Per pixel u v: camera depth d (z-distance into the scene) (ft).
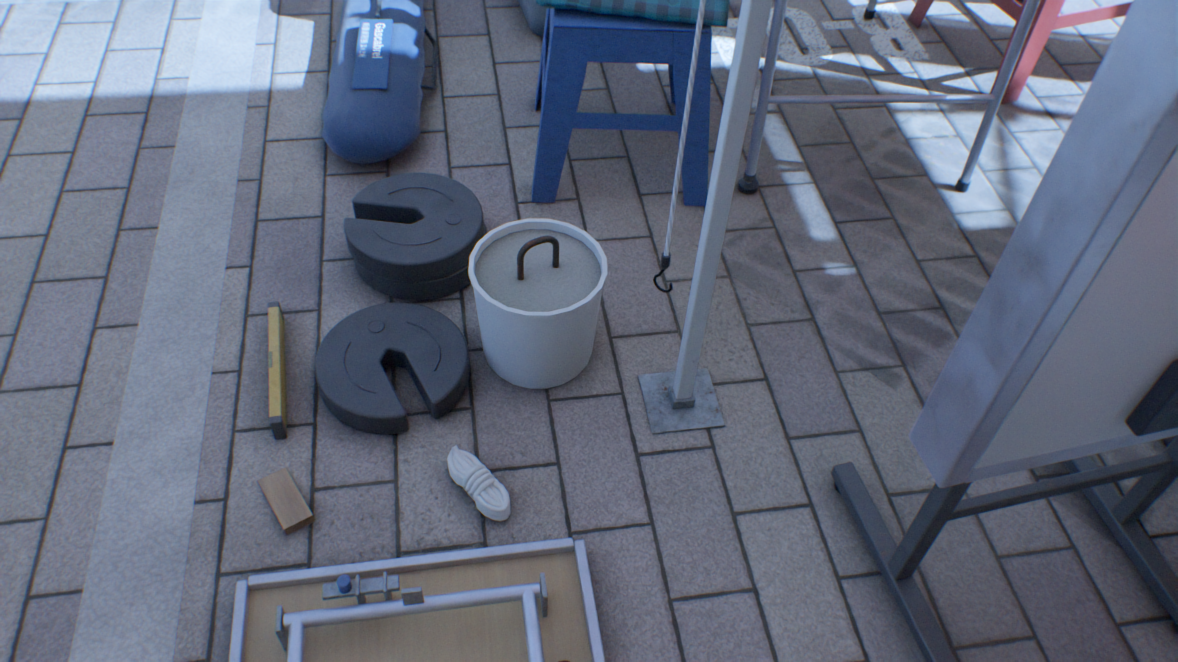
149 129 5.806
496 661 3.645
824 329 4.972
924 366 4.834
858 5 7.221
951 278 5.276
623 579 3.967
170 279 4.978
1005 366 2.703
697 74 4.999
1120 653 3.855
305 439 4.355
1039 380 2.772
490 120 6.037
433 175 5.179
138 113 5.906
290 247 5.184
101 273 4.985
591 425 4.487
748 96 3.249
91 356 4.614
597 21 4.835
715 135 6.047
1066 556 4.141
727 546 4.094
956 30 7.051
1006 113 6.367
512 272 4.369
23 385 4.479
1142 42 2.053
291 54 6.418
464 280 4.989
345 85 5.743
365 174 5.624
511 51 6.574
